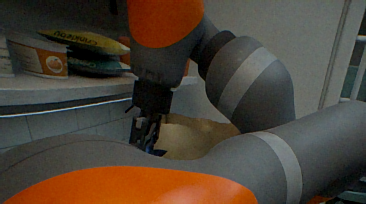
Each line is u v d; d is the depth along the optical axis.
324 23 0.938
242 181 0.278
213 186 0.241
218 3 0.974
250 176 0.295
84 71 0.615
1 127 0.620
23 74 0.494
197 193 0.223
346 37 0.942
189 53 0.557
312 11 0.932
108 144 0.238
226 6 0.972
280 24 0.962
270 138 0.373
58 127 0.751
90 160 0.209
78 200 0.183
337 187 0.505
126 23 0.969
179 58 0.537
